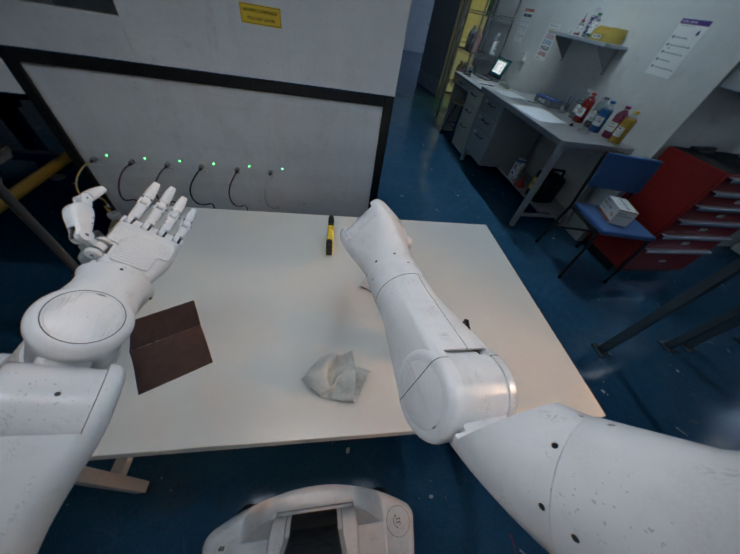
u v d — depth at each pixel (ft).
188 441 1.691
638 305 6.710
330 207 4.845
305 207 4.786
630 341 5.868
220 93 3.411
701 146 6.380
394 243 1.333
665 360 5.646
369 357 2.246
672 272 7.918
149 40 2.952
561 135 6.639
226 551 2.136
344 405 1.964
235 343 2.166
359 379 2.016
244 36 3.017
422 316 0.984
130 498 3.143
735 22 5.140
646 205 6.624
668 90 6.136
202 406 1.832
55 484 0.695
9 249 5.240
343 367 2.100
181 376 1.942
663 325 6.351
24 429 0.704
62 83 3.163
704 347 6.054
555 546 0.498
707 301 7.211
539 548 3.348
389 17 3.038
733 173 5.329
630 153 6.814
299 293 2.593
